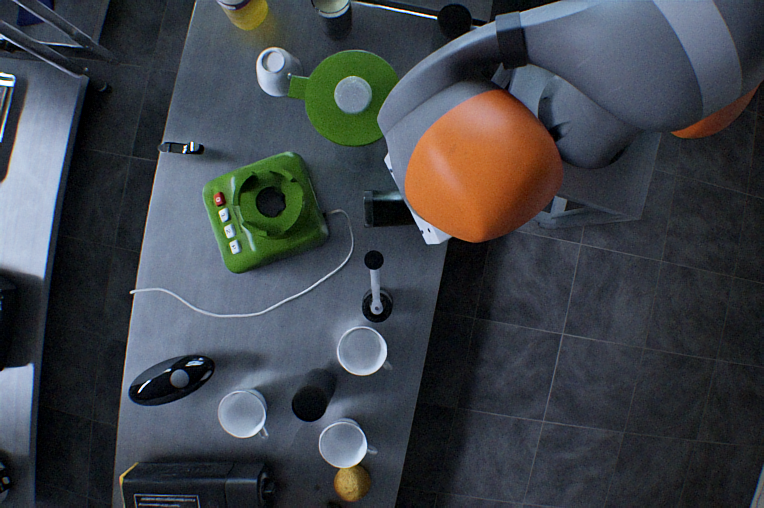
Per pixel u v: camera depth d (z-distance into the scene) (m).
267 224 0.774
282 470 0.901
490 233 0.364
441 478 1.724
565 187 1.047
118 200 1.659
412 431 1.716
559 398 1.735
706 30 0.285
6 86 1.430
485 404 1.724
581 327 1.732
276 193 0.776
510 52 0.360
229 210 0.819
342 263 0.898
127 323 1.670
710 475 1.768
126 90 1.652
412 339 0.906
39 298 1.459
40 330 1.476
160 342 0.888
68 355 1.663
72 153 1.649
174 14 1.653
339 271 0.898
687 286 1.746
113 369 1.671
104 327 1.666
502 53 0.361
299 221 0.778
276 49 0.822
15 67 1.439
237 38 0.882
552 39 0.339
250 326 0.894
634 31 0.301
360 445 0.875
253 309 0.893
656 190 1.733
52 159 1.452
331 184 0.894
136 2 1.646
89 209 1.656
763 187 1.751
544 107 1.014
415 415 1.716
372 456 0.907
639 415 1.749
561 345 1.731
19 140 1.446
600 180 1.050
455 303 1.713
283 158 0.803
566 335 1.731
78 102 1.465
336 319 0.899
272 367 0.897
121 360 1.671
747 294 1.757
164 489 0.797
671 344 1.748
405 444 0.909
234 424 0.852
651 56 0.301
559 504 1.744
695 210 1.741
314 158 0.892
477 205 0.346
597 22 0.315
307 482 0.904
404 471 1.718
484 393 1.723
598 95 0.355
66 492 1.671
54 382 1.662
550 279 1.724
